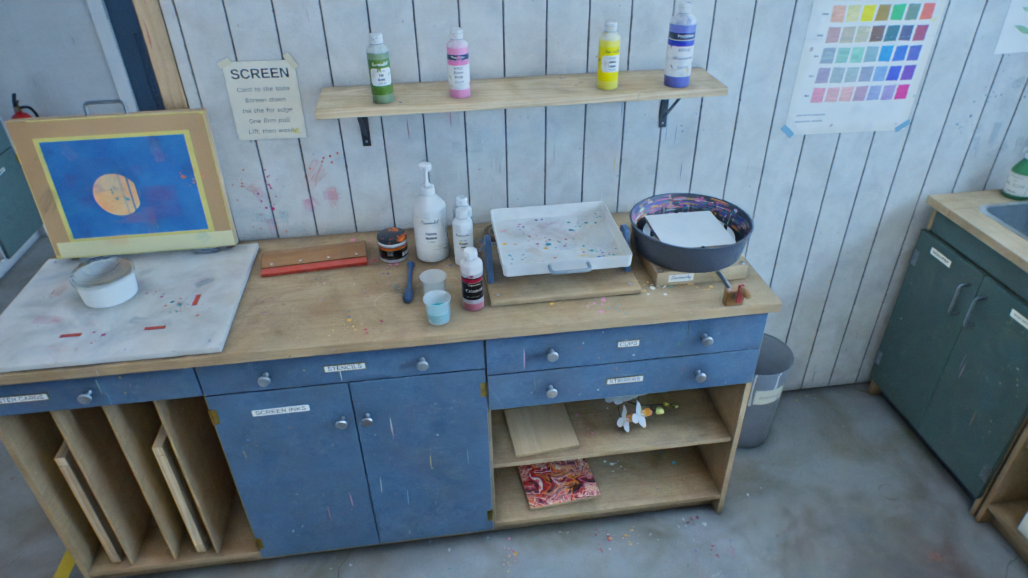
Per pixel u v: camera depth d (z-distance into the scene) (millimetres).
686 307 1778
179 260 1982
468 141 2042
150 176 1882
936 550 2186
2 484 2469
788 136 2176
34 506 2384
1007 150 2320
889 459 2507
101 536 2010
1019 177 2233
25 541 2264
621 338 1808
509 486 2304
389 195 2103
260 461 1873
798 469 2474
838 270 2506
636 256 1999
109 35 4481
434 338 1698
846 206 2356
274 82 1871
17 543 2258
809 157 2230
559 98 1791
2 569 2177
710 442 2129
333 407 1803
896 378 2591
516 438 2121
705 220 1968
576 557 2183
